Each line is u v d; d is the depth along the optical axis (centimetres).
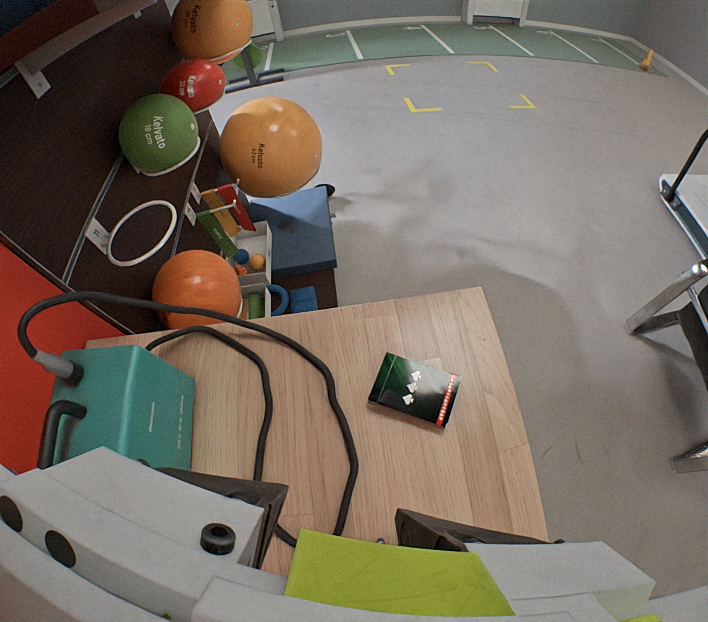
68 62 41.5
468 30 326.8
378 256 157.5
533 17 336.7
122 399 25.3
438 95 234.7
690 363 107.3
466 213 166.1
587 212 159.2
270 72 287.9
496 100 226.7
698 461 72.7
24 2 18.6
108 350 28.2
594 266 141.1
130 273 62.6
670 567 67.4
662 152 185.0
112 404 25.1
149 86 71.6
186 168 94.1
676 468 83.2
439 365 37.2
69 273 45.0
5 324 30.2
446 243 157.3
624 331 121.9
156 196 75.7
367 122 220.0
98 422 24.3
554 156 186.0
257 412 36.6
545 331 128.1
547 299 135.6
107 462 5.6
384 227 166.5
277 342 41.0
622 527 81.8
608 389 110.6
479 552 5.4
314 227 146.2
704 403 96.5
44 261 39.4
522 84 241.6
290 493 31.6
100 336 49.4
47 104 38.3
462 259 151.6
